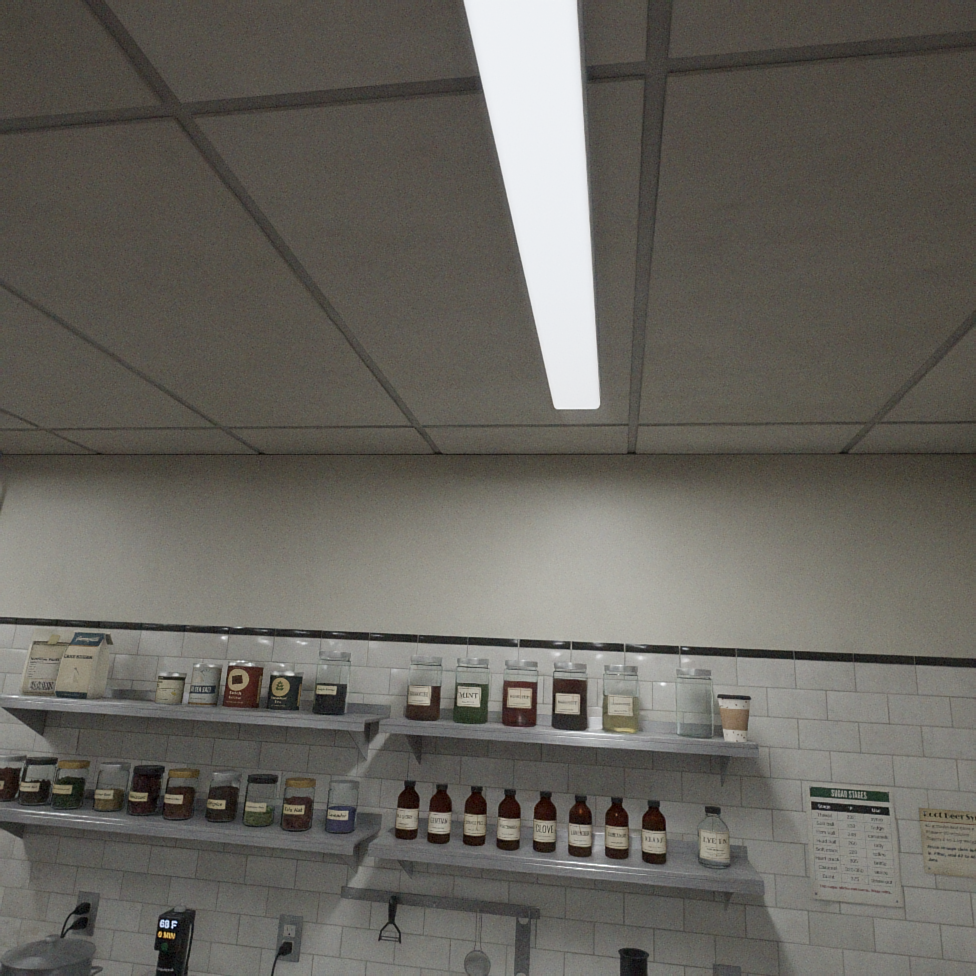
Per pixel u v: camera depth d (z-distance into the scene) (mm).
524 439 2181
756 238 1160
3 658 2437
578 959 1932
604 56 839
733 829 1952
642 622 2132
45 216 1201
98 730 2317
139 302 1472
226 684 2111
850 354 1534
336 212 1150
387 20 808
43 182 1115
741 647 2070
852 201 1062
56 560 2504
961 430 1926
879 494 2117
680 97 892
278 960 2053
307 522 2388
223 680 2292
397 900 2035
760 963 1863
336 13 803
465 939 1989
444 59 855
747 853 1927
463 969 1971
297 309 1467
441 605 2243
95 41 856
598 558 2202
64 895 2198
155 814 2086
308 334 1573
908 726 1947
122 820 1994
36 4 811
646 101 908
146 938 2127
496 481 2318
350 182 1078
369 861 2081
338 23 815
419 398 1903
